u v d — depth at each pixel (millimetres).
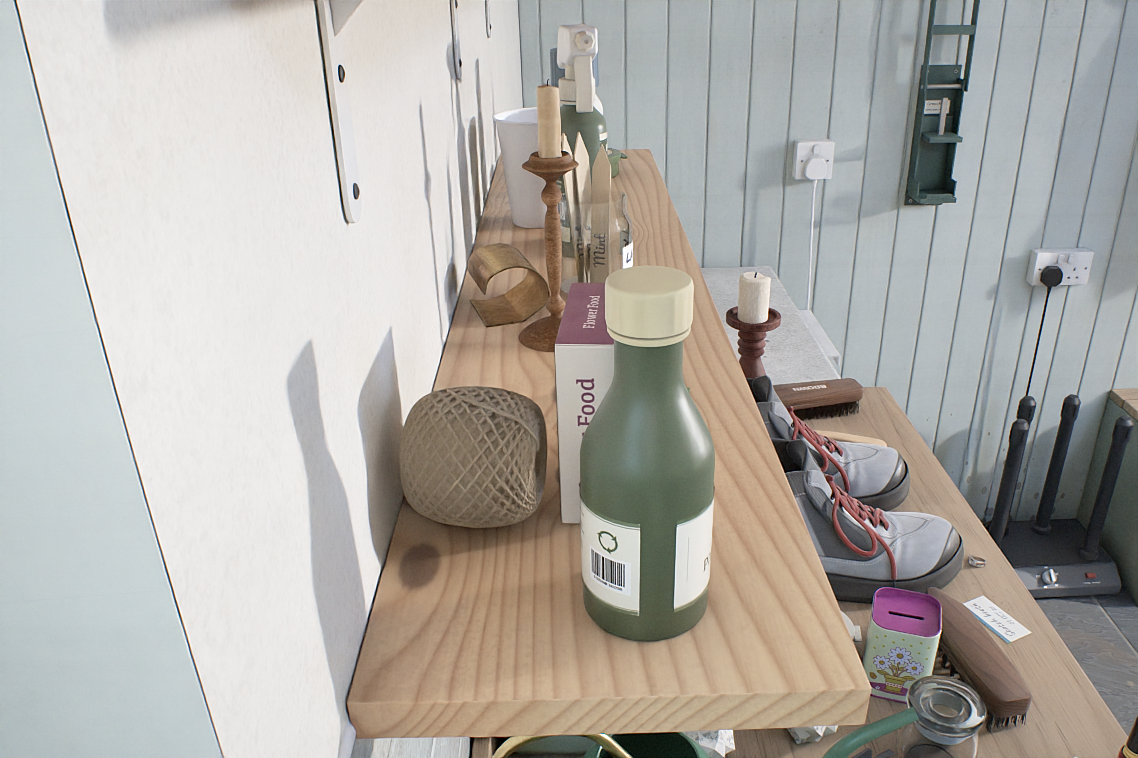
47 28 167
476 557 456
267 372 291
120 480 202
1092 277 2251
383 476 464
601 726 377
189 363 231
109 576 215
